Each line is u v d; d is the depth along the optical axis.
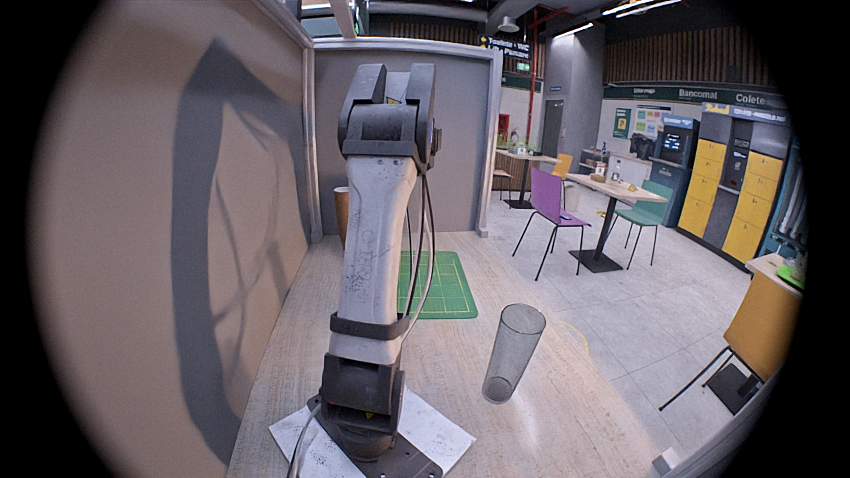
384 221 0.240
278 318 0.499
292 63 0.559
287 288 0.578
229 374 0.284
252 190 0.408
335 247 0.809
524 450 0.273
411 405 0.335
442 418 0.316
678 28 2.579
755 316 0.462
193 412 0.190
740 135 1.835
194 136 0.237
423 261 0.747
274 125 0.493
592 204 4.089
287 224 0.600
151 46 0.137
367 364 0.239
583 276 1.970
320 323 0.500
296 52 0.576
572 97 5.084
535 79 5.995
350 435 0.230
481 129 0.825
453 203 0.913
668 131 3.099
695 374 0.912
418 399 0.344
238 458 0.229
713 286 1.680
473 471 0.252
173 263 0.207
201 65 0.223
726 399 0.677
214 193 0.290
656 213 2.020
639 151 4.251
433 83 0.268
